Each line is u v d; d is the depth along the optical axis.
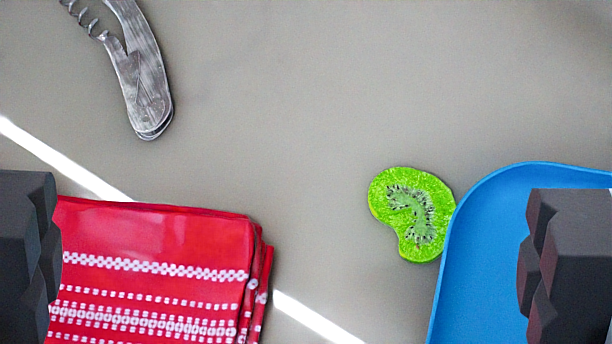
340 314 0.490
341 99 0.521
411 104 0.517
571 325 0.127
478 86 0.516
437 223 0.492
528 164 0.475
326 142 0.516
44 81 0.542
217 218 0.485
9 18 0.556
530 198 0.136
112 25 0.548
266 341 0.489
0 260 0.120
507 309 0.480
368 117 0.517
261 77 0.529
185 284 0.486
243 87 0.529
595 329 0.127
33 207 0.123
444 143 0.509
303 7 0.539
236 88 0.529
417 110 0.516
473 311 0.481
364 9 0.535
